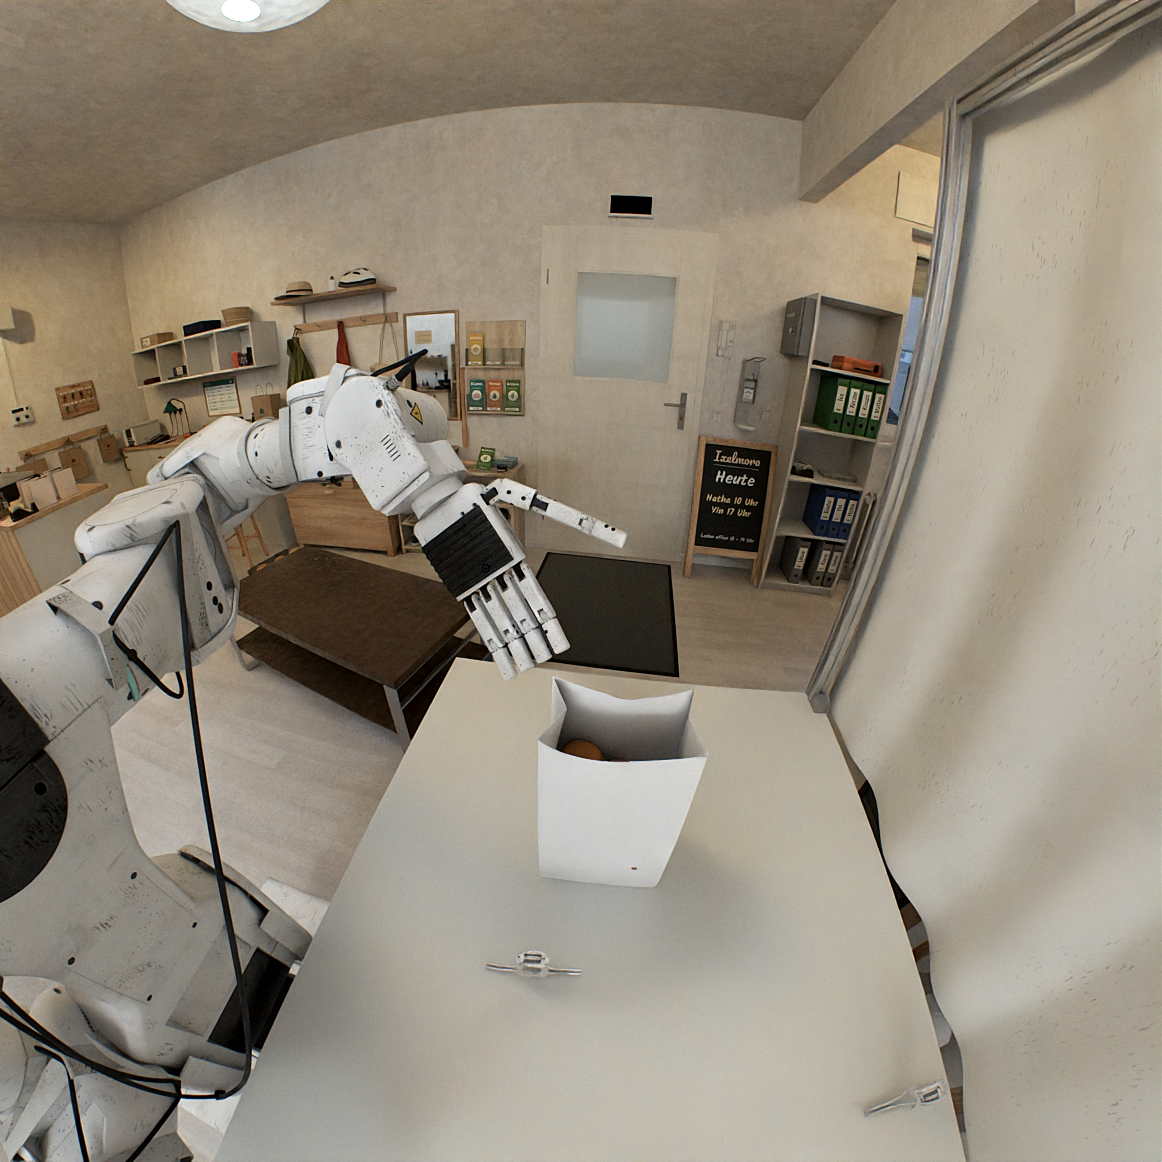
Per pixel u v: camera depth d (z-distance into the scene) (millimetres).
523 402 2748
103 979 157
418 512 377
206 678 1818
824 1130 227
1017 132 256
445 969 388
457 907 456
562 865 476
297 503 2932
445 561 391
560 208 2133
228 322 2448
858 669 689
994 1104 178
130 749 1369
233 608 357
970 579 452
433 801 589
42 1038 97
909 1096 234
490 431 2885
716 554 2816
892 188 1735
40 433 2117
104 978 158
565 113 1832
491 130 1918
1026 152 256
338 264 2404
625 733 453
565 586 2764
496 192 2116
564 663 2121
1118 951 157
